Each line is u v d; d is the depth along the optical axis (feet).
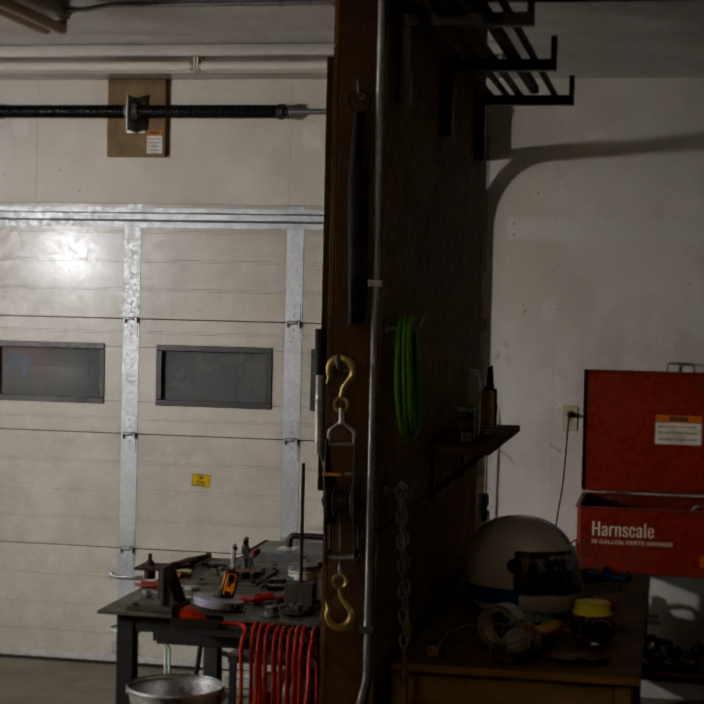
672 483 23.691
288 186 24.783
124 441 25.190
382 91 11.642
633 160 23.798
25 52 21.944
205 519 24.994
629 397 23.733
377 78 11.647
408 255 12.824
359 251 11.623
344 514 11.834
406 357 11.651
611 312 23.917
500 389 24.255
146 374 25.110
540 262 24.093
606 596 15.357
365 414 11.785
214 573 16.876
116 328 25.182
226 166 24.958
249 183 24.896
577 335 24.019
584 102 23.909
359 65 11.725
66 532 25.425
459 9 11.888
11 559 25.609
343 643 11.861
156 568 15.060
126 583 25.255
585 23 19.275
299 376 24.648
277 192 24.817
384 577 12.159
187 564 17.246
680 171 23.676
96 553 25.341
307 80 24.683
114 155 25.168
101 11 19.209
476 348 17.414
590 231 23.943
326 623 11.643
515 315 24.184
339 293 11.797
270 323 24.717
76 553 25.403
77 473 25.365
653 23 19.170
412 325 11.805
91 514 25.339
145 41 21.400
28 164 25.561
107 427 25.252
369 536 11.740
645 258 23.803
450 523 15.746
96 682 24.110
